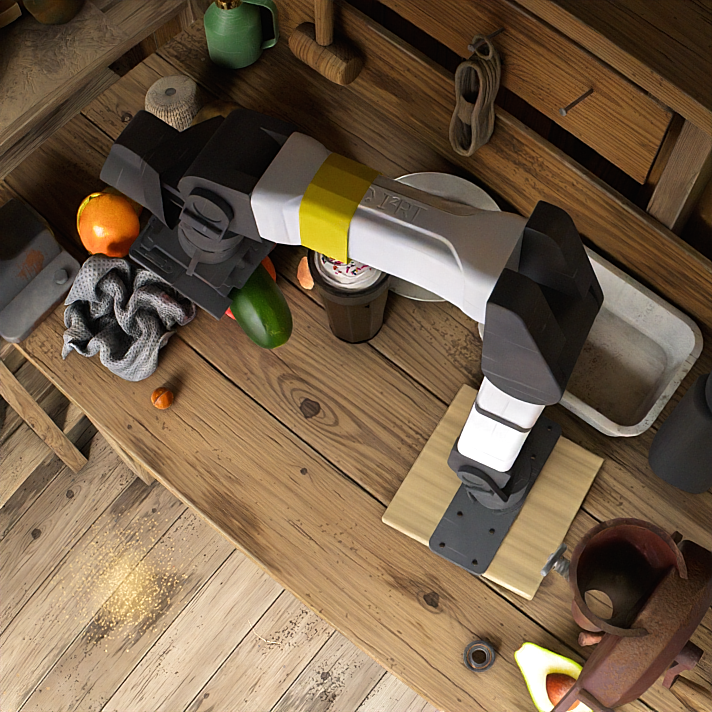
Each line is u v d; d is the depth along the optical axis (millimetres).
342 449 989
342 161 574
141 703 1593
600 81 875
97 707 1564
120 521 1687
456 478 999
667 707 998
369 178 576
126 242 961
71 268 945
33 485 1651
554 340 615
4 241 871
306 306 1029
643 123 890
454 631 962
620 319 1132
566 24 618
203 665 1651
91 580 1634
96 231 933
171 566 1691
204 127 601
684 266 1037
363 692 1724
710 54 631
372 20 1005
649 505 1069
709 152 891
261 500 946
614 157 956
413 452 1011
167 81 992
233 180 552
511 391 666
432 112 1074
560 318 638
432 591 968
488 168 1103
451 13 910
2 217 880
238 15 1031
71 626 1595
